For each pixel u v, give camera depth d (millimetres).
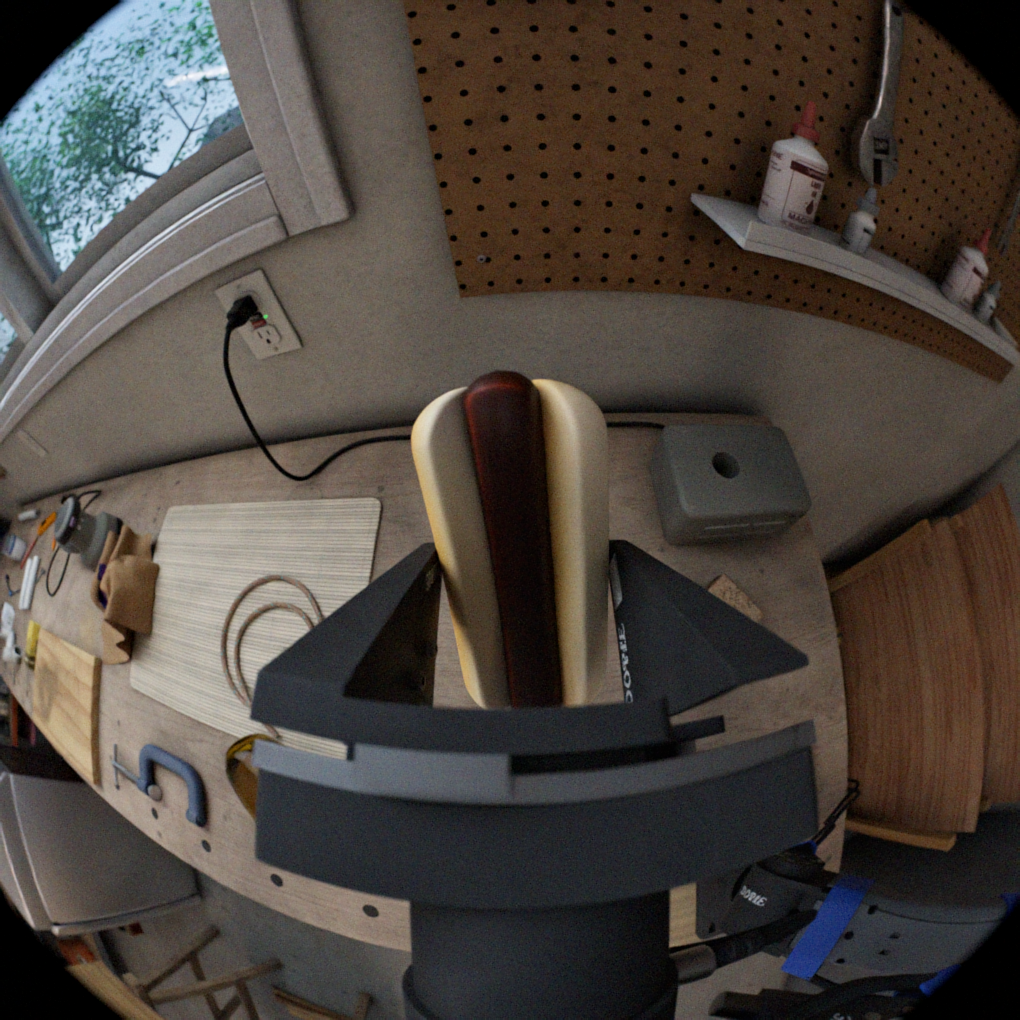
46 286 215
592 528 121
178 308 284
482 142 188
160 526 455
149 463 539
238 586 394
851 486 669
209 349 349
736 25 65
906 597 727
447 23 94
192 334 322
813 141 109
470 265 289
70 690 296
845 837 668
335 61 114
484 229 257
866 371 373
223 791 276
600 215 243
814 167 121
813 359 378
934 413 410
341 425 509
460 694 333
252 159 202
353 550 406
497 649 147
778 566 360
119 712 308
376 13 82
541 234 262
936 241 147
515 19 94
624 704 50
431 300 344
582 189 223
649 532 393
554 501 122
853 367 373
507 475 113
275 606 374
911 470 592
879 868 384
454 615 143
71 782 400
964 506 676
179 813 249
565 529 124
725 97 128
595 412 107
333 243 271
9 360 269
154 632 367
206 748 300
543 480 119
